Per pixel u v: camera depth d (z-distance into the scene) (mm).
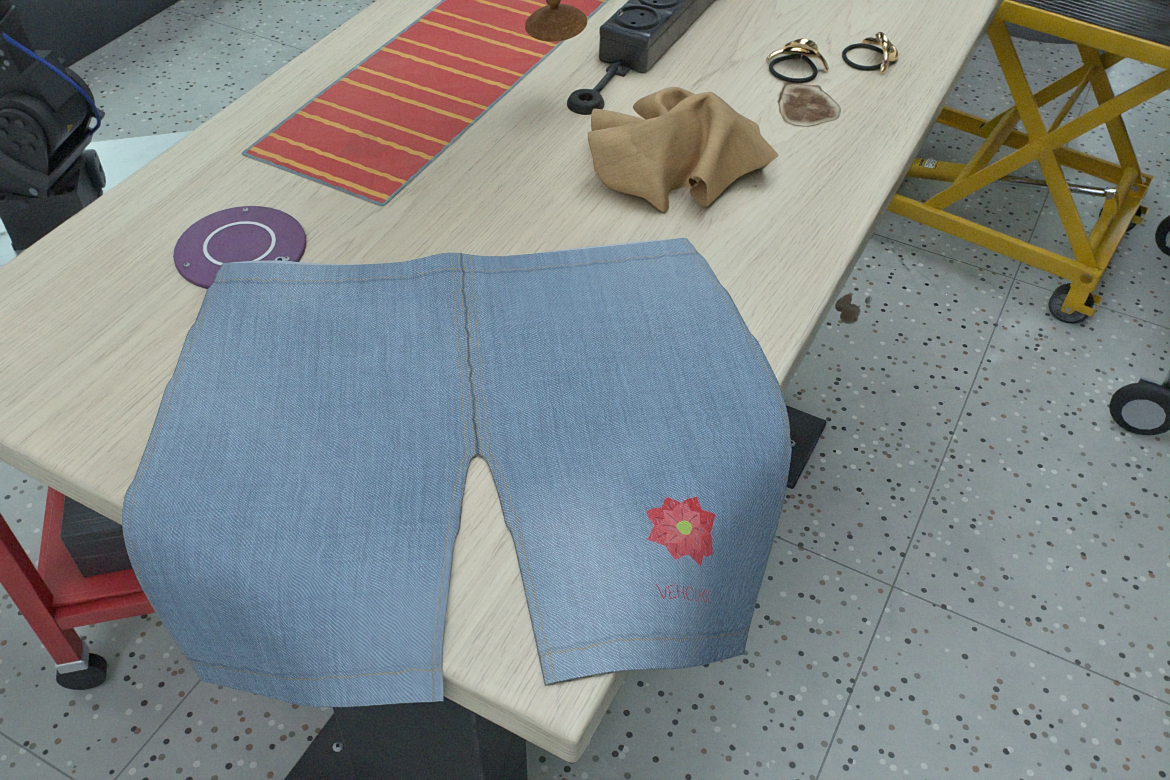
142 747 1592
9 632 1719
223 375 804
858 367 2156
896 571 1825
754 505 761
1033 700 1666
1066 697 1670
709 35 1168
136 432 768
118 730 1609
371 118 1046
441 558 695
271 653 685
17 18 1054
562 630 660
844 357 2175
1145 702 1667
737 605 762
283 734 1609
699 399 793
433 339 832
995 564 1838
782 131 1043
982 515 1908
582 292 874
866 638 1736
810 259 912
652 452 758
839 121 1057
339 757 1570
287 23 3062
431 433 768
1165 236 2374
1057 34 1880
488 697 636
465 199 961
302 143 1015
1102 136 2735
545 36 995
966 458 1998
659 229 936
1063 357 2185
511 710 631
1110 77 2932
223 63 2909
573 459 754
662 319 854
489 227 934
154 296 867
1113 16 1858
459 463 750
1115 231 2297
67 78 1074
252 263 883
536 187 975
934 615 1767
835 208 961
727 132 934
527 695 634
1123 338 2226
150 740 1599
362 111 1054
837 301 2290
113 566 1531
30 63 1080
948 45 1161
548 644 654
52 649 1551
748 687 1673
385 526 712
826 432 2036
